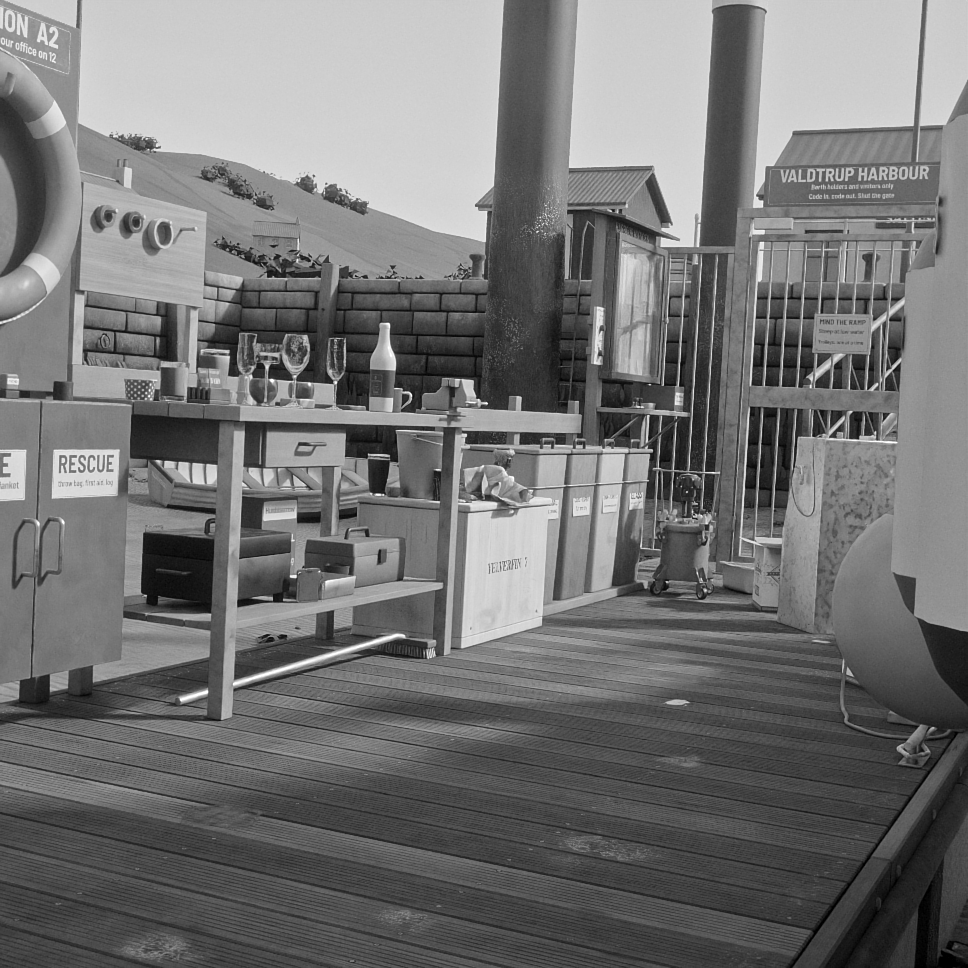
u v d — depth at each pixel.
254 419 3.752
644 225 7.594
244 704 3.990
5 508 3.303
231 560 3.762
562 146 7.425
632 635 5.642
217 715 3.776
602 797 3.214
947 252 0.832
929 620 0.836
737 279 8.077
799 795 3.323
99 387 4.040
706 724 4.054
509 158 7.398
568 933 2.359
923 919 4.761
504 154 7.423
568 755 3.601
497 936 2.328
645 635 5.660
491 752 3.582
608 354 7.452
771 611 6.588
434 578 5.139
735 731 3.976
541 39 7.325
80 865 2.567
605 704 4.259
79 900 2.392
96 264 3.973
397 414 4.451
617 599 6.738
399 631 5.208
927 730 4.131
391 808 3.036
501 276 7.423
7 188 3.609
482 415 6.308
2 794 2.987
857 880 2.719
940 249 0.846
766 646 5.543
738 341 8.083
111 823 2.827
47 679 3.892
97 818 2.855
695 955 2.292
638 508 7.070
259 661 4.654
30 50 3.647
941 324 0.839
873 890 2.678
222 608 3.761
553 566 6.151
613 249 7.427
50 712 3.771
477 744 3.660
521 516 5.499
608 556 6.764
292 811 2.974
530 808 3.094
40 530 3.411
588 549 6.589
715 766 3.563
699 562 6.949
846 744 3.891
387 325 4.444
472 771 3.389
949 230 0.830
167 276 4.257
